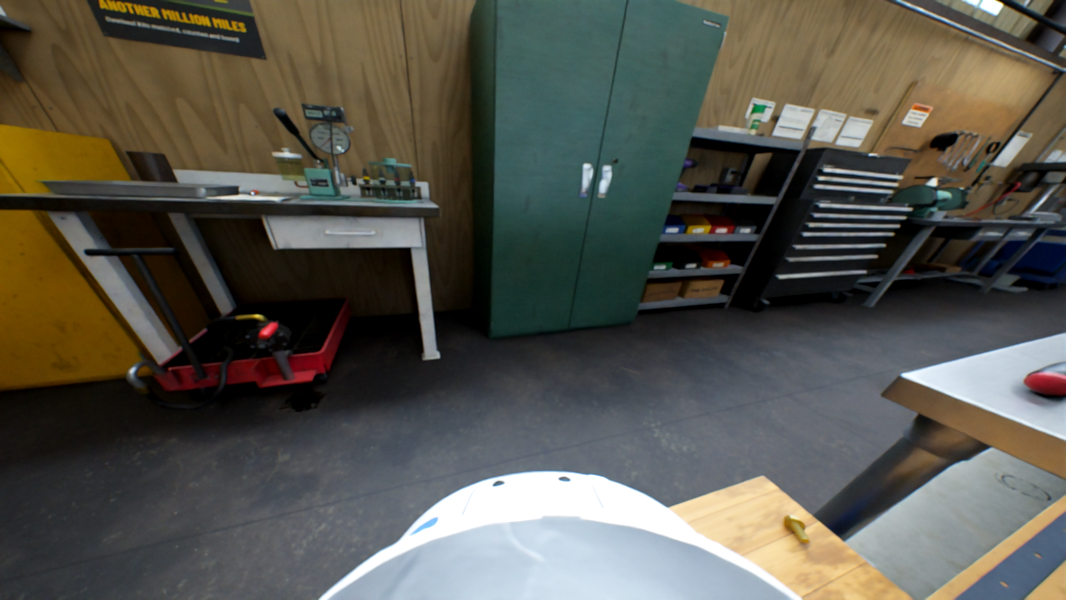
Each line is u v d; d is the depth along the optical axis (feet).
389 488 2.830
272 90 4.118
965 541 1.925
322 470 2.969
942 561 1.810
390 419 3.643
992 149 9.585
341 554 2.317
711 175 6.942
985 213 11.520
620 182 4.714
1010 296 10.258
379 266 5.768
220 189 3.373
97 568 2.164
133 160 3.607
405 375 4.478
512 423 3.678
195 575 2.154
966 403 0.942
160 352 3.687
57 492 2.649
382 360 4.819
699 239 6.343
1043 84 8.716
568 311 5.777
